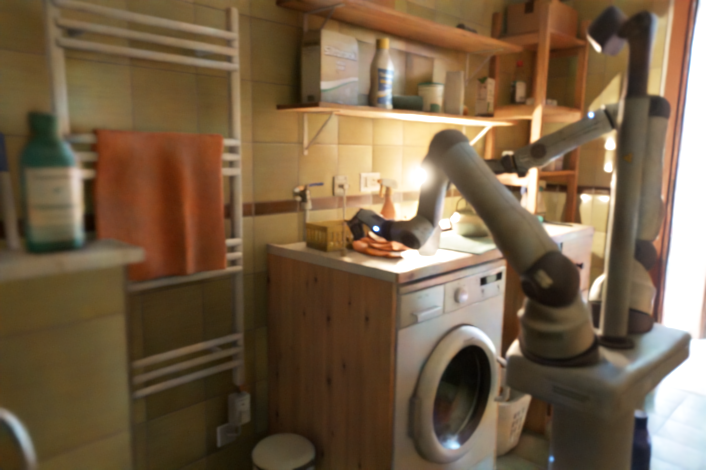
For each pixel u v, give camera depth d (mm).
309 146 1970
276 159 1901
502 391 2522
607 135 2927
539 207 2933
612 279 1180
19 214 1358
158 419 1696
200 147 1551
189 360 1633
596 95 2946
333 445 1762
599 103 2939
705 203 3548
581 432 1204
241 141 1791
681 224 3665
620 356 1136
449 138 1208
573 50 2959
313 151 2019
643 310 1298
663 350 1185
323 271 1712
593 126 1446
